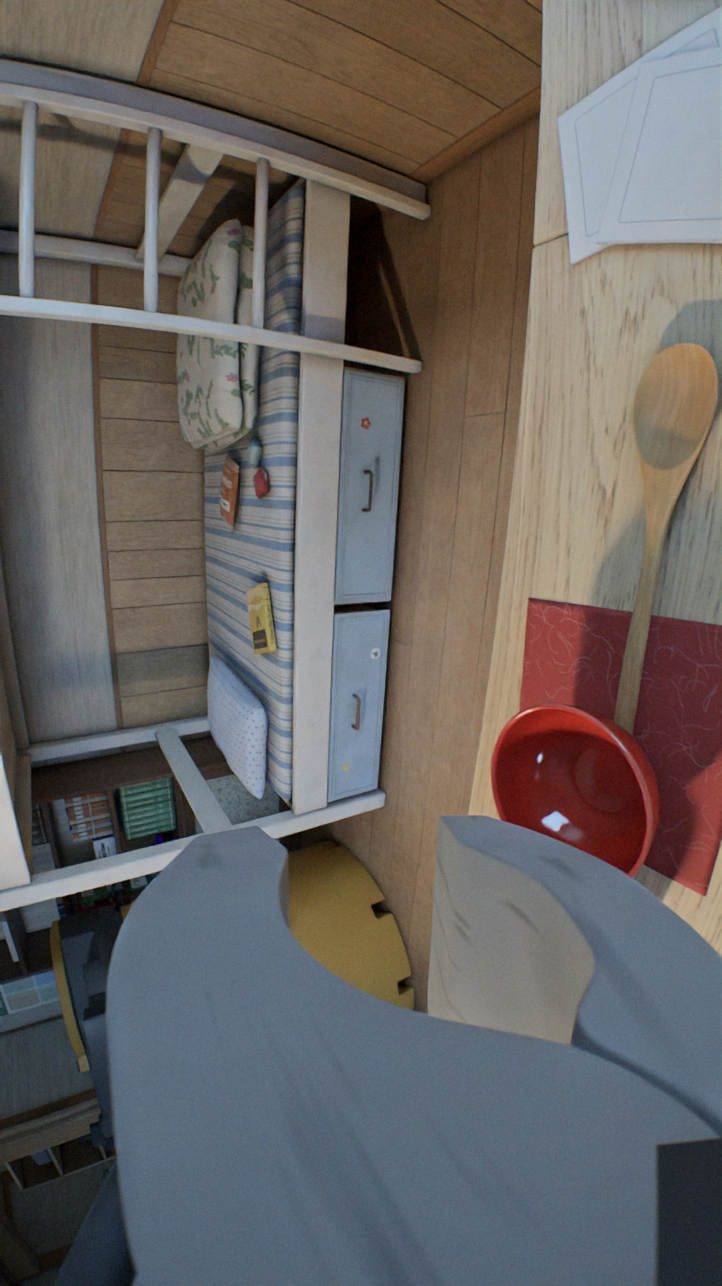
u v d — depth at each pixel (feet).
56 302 3.276
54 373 6.003
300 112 3.470
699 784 0.896
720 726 0.853
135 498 6.975
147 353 6.465
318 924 6.343
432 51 2.769
